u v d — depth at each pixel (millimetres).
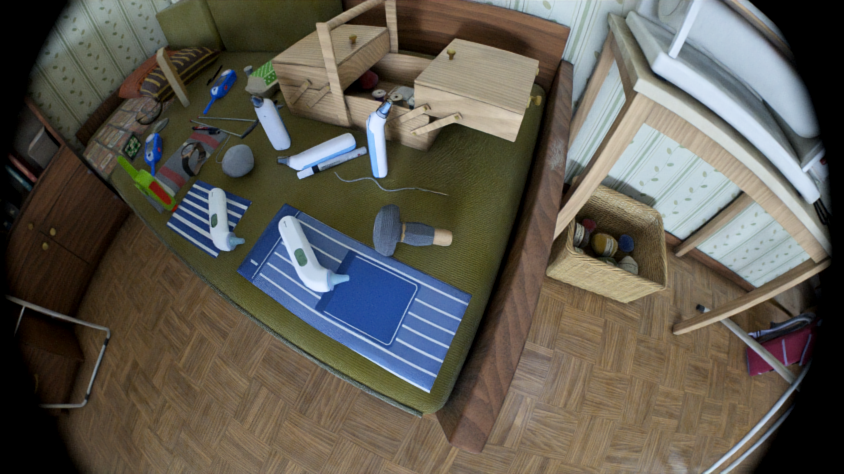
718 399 554
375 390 345
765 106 247
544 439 615
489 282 414
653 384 650
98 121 751
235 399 666
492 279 421
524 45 610
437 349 357
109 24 568
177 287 837
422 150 531
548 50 589
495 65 430
